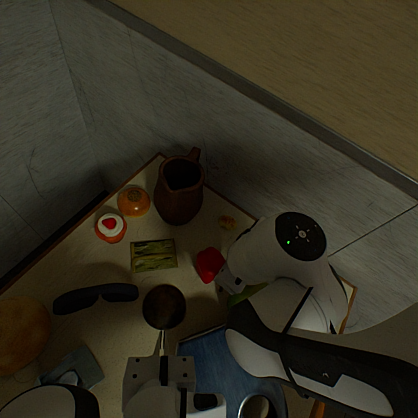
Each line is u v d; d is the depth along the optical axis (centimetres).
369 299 74.2
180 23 49.9
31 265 59.9
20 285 57.4
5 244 105.3
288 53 42.4
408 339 17.7
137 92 71.8
